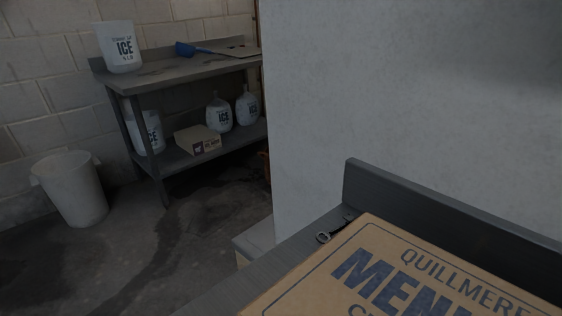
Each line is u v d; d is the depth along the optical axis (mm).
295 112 508
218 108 2079
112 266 1484
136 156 1931
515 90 272
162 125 2127
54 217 1829
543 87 257
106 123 1879
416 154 371
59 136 1740
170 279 1405
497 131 296
